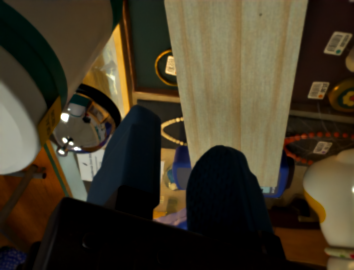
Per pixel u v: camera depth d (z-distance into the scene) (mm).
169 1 139
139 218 72
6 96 113
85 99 282
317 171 299
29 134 127
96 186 111
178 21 145
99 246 62
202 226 128
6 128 125
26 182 1979
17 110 117
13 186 2348
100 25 186
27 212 2649
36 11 136
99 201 99
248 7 136
